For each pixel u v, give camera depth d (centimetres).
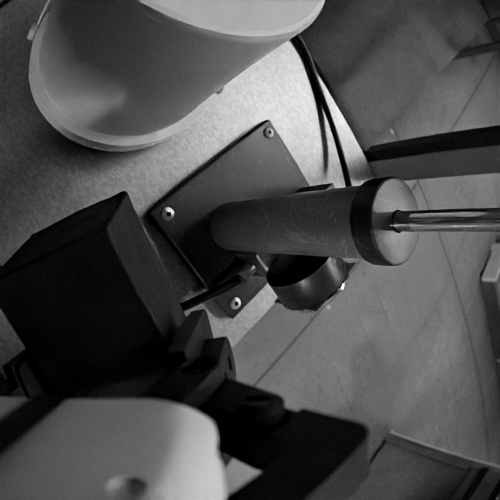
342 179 46.0
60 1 15.0
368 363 132.4
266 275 32.9
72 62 18.4
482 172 36.2
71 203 29.6
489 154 33.9
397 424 147.5
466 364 183.9
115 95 20.6
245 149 37.2
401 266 140.9
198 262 34.8
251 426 7.5
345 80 92.9
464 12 151.9
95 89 20.2
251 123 38.9
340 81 91.9
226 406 8.3
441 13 132.2
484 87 202.7
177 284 35.0
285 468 6.0
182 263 35.2
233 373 12.7
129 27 14.0
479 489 84.2
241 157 36.9
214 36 14.6
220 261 36.0
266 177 38.5
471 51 134.1
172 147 34.4
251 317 39.3
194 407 8.1
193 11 13.7
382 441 142.4
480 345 194.2
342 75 92.4
